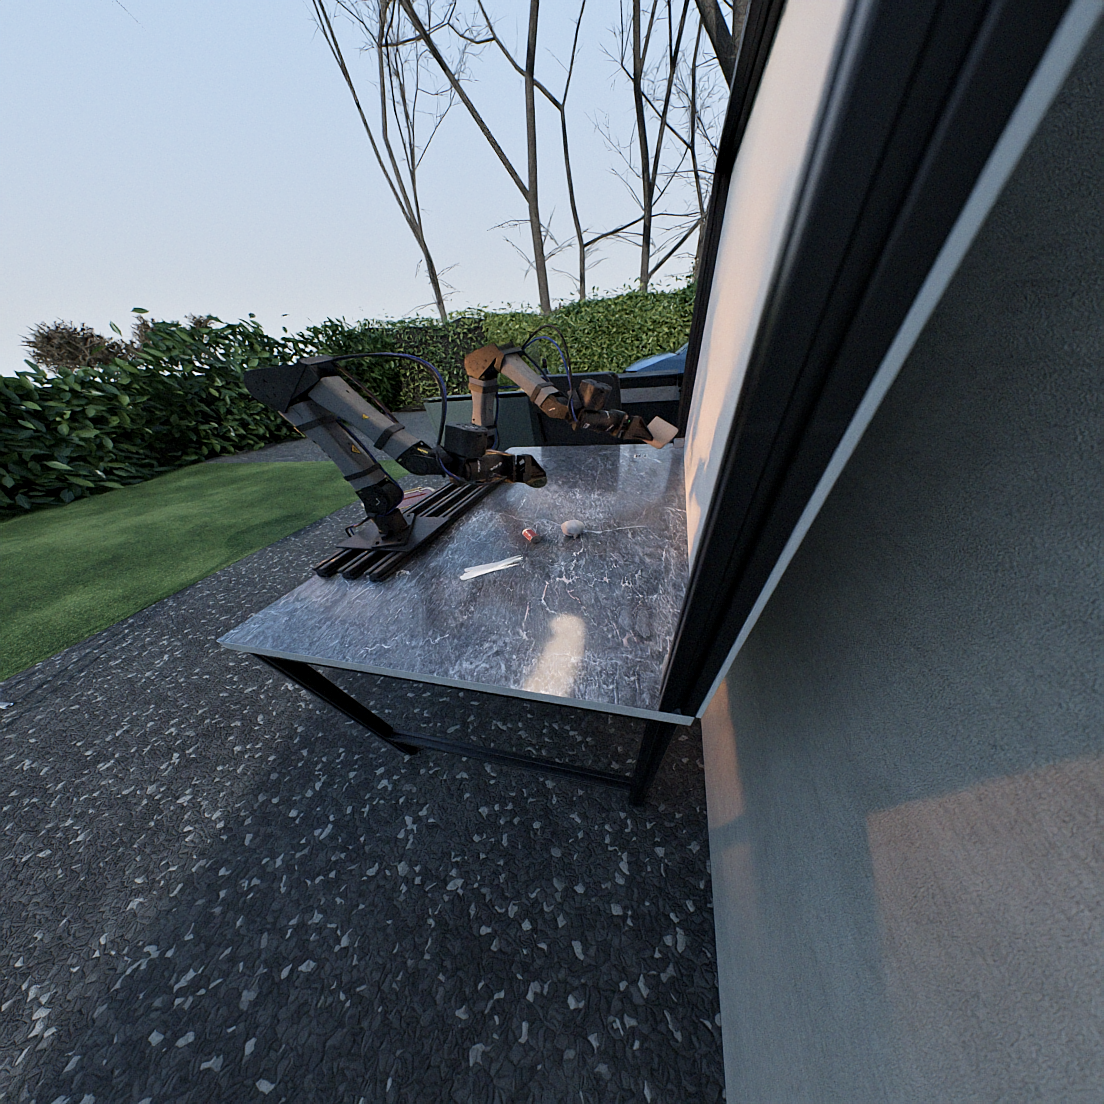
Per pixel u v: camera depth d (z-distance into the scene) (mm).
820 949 373
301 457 5188
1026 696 209
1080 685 185
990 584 240
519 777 1020
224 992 708
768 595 226
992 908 213
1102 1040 161
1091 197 208
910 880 273
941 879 248
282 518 3028
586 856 849
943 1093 228
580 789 978
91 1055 655
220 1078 621
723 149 768
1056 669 196
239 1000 698
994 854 216
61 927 816
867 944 308
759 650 671
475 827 920
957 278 302
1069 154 224
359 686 1361
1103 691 175
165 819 1001
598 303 6780
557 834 892
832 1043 337
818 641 457
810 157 110
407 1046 634
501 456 723
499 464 714
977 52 81
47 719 1349
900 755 298
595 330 6946
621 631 521
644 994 662
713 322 810
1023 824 202
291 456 5313
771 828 524
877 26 81
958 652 257
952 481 281
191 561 2443
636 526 812
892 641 325
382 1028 654
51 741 1261
